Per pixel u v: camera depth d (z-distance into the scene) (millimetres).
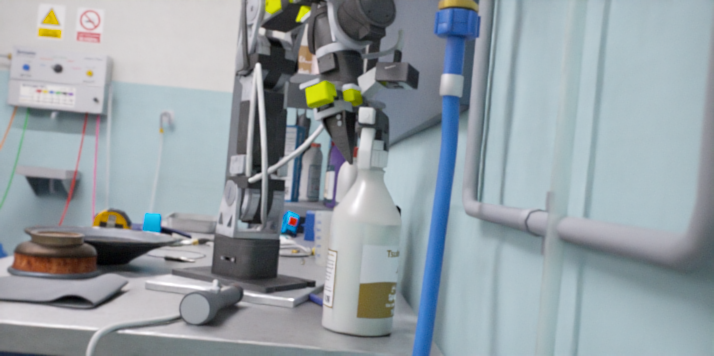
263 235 1089
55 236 1063
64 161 4246
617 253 356
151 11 4256
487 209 625
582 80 475
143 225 1582
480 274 711
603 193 422
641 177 374
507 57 683
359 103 894
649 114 372
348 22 871
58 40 4238
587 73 467
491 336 647
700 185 277
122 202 4260
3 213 4236
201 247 1623
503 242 636
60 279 1044
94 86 4125
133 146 4259
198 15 4266
